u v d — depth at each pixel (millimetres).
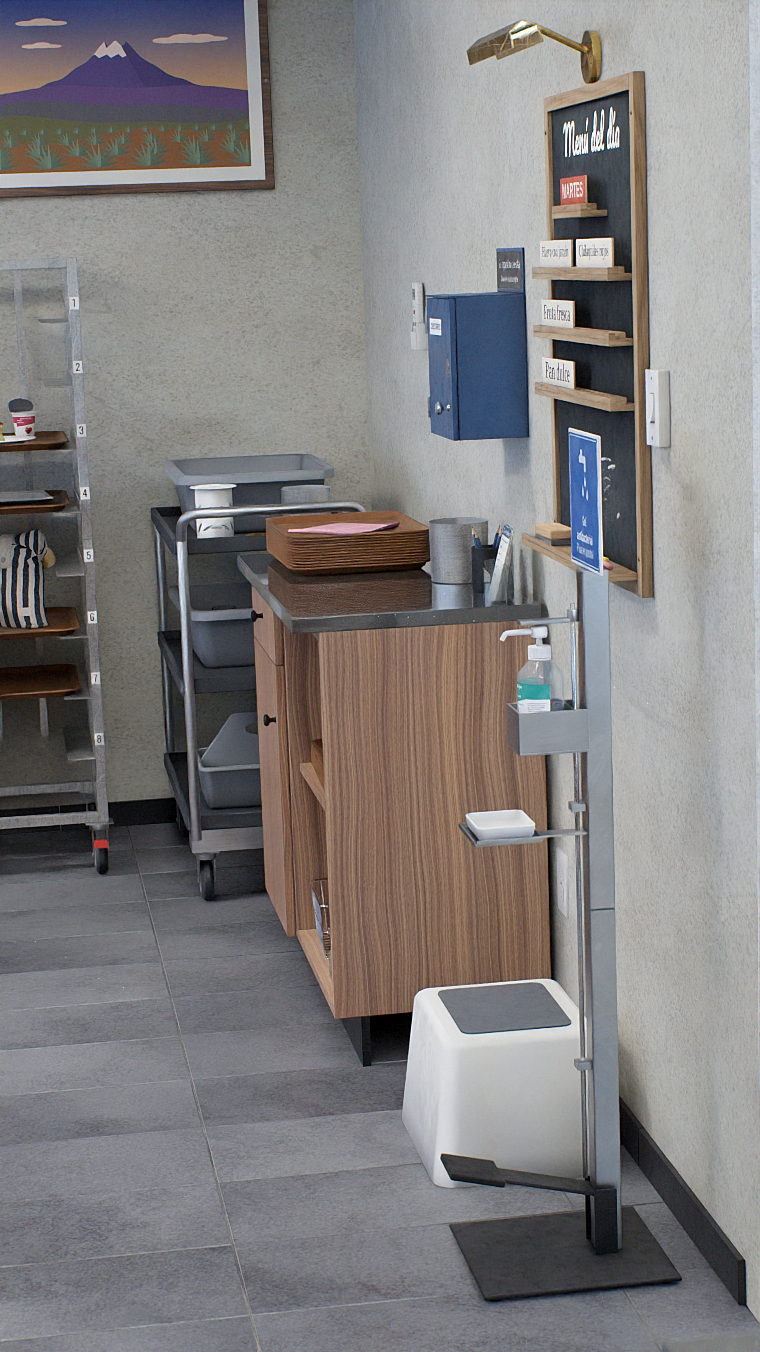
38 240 6364
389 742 4520
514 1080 4010
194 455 6522
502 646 4524
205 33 6320
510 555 4541
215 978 5218
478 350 4555
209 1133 4296
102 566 6533
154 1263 3749
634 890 4023
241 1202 3977
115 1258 3773
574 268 3930
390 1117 4342
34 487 6469
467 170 5026
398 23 5728
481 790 4564
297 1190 4020
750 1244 3486
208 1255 3771
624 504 3882
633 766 3978
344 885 4552
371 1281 3654
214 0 6310
